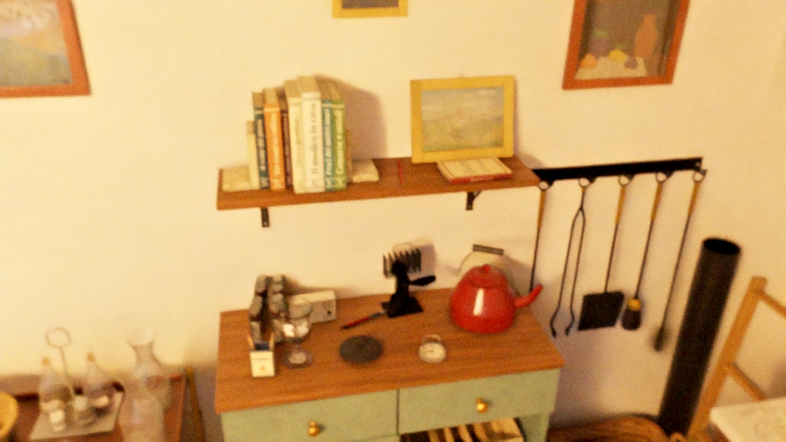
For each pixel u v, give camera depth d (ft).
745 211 6.237
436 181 4.972
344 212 5.562
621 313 6.707
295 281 5.772
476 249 5.372
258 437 4.887
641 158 5.910
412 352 5.216
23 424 5.037
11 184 4.910
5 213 4.998
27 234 5.105
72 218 5.118
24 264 5.210
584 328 6.504
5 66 4.511
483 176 4.951
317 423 4.941
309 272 5.759
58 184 4.978
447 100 5.211
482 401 5.160
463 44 5.109
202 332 5.819
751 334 6.298
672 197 6.174
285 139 4.683
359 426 5.039
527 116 5.497
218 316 5.777
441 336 5.404
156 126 4.926
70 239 5.191
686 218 6.319
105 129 4.863
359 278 5.891
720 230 6.469
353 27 4.884
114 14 4.528
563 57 5.324
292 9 4.742
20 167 4.867
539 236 6.074
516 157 5.425
